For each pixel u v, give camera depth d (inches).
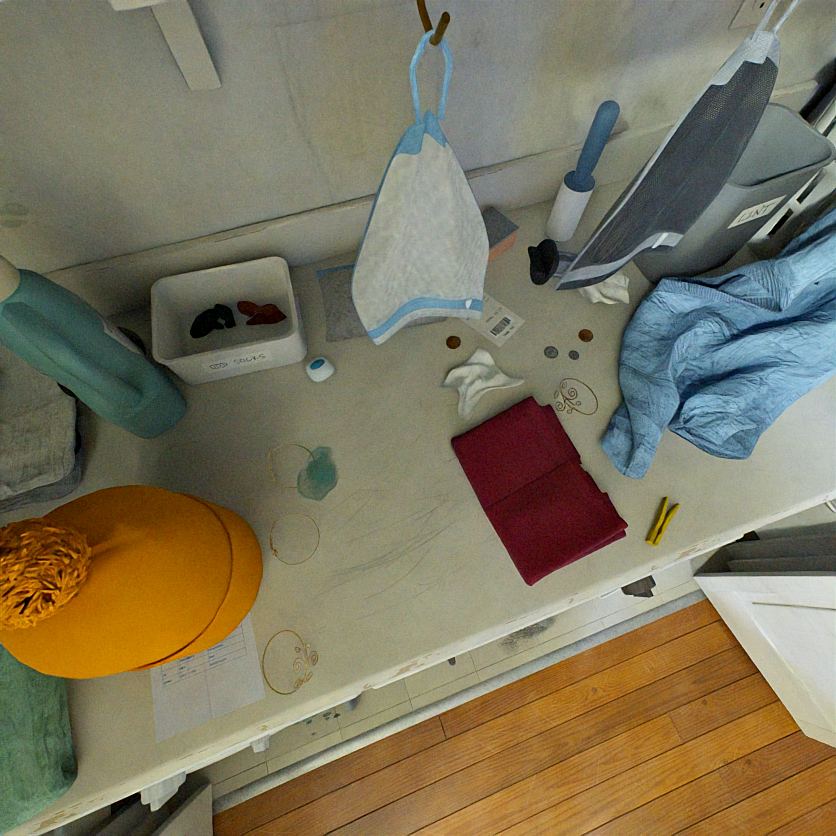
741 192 20.66
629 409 22.64
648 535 21.12
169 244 23.79
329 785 45.41
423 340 25.50
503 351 25.26
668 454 22.86
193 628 15.38
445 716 47.87
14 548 10.99
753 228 24.51
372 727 47.33
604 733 47.45
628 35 22.38
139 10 15.43
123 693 18.40
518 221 29.35
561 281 20.25
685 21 22.86
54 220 20.69
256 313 26.02
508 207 29.34
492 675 49.40
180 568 14.15
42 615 11.30
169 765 17.53
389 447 22.86
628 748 46.96
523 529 20.49
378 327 18.02
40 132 17.56
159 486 21.91
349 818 44.40
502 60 21.17
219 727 17.94
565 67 22.64
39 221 20.52
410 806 44.81
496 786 45.53
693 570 54.14
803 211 24.75
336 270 26.09
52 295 16.89
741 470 22.55
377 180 24.70
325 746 46.63
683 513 21.64
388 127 22.12
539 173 27.55
